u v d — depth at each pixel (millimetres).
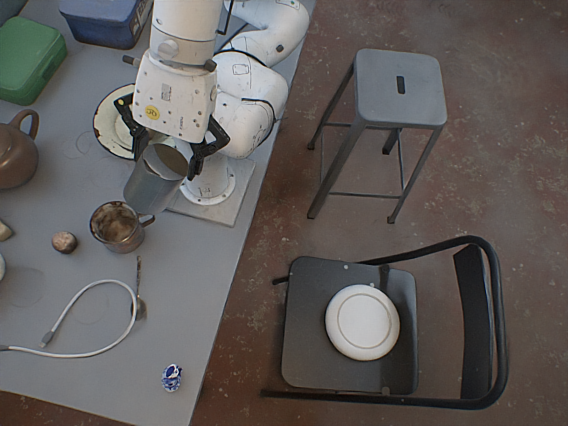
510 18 2401
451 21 2336
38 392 780
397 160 1948
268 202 1801
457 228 1844
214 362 1536
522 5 2455
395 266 1748
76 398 783
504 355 856
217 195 938
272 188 1829
